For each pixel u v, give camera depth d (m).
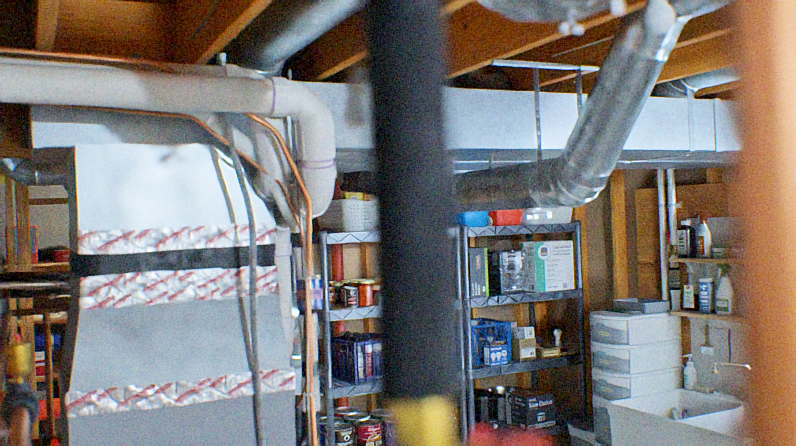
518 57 2.897
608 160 2.208
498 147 2.702
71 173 2.274
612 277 5.306
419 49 0.391
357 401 5.355
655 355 4.440
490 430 4.983
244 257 2.251
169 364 2.090
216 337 2.166
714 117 3.139
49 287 2.916
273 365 2.199
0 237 5.636
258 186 2.223
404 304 0.392
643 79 2.054
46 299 6.492
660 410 4.353
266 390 2.171
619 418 4.127
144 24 2.390
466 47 2.441
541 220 5.106
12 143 4.279
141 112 2.007
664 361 4.468
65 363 2.243
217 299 2.206
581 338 5.181
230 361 2.156
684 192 4.565
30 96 1.785
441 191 0.397
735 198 0.212
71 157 2.246
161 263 2.152
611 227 5.297
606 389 4.489
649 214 4.828
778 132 0.202
